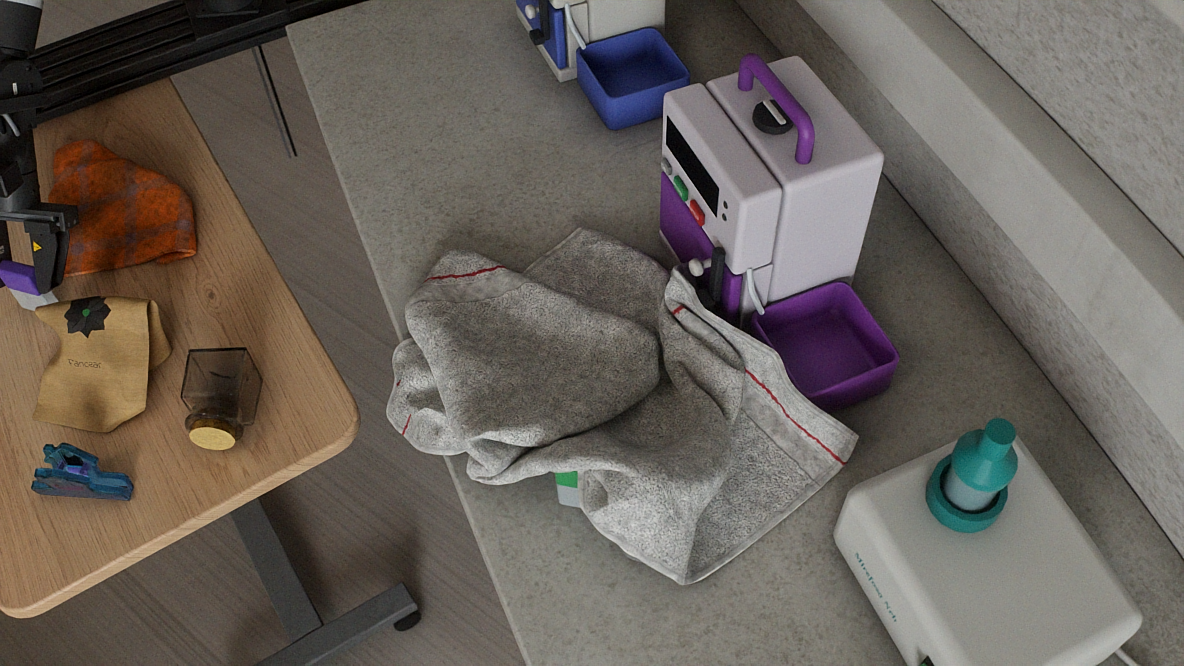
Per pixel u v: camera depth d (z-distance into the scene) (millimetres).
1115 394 854
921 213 1063
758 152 852
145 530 931
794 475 887
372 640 1731
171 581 1805
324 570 1811
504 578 846
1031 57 814
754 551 851
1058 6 761
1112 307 752
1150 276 711
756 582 835
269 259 1124
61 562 913
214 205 1178
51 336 1073
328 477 1923
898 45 908
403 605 1674
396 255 1060
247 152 2465
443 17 1298
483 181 1118
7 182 931
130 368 986
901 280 1015
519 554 858
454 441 910
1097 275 757
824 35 1123
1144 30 684
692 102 886
